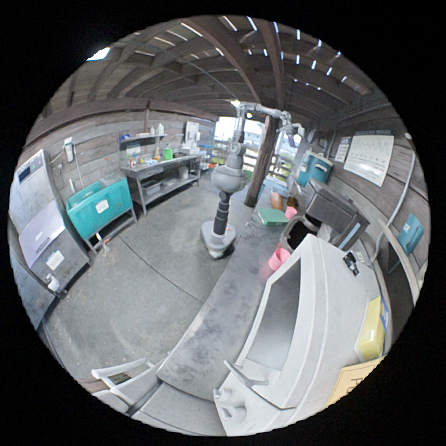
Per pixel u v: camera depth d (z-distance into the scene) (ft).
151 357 1.693
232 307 1.096
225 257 5.080
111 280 3.185
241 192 10.395
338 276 0.491
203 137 10.911
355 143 1.101
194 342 0.763
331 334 0.232
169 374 0.435
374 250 0.665
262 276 1.427
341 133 1.647
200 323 0.925
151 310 2.917
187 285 3.894
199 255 4.967
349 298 0.356
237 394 0.209
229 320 0.982
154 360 1.643
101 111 2.014
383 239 0.524
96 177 3.970
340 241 1.061
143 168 4.637
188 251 5.030
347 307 0.316
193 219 6.674
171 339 2.360
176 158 6.489
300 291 0.563
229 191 3.282
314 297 0.411
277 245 1.893
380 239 0.569
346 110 0.967
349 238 0.959
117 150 4.417
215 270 4.542
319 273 0.519
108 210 3.822
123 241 4.733
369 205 0.902
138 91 2.617
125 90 2.335
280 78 1.057
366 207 0.980
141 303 2.988
